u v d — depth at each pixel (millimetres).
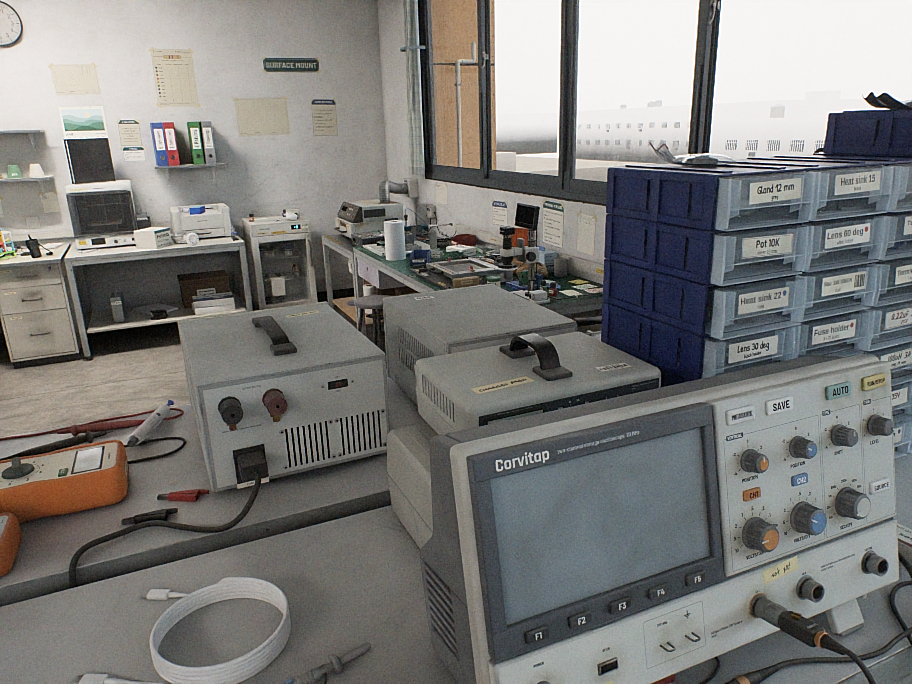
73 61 4963
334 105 5816
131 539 705
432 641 540
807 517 496
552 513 430
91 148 4926
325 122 5822
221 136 5510
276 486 802
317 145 5846
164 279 5617
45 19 4829
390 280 4247
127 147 5252
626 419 455
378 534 710
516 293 3186
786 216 681
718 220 619
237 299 5623
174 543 698
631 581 458
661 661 468
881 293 740
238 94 5481
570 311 3093
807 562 518
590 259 3472
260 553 684
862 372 529
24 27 4791
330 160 5926
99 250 4885
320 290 6198
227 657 550
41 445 927
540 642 427
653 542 463
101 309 5478
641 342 746
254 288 5665
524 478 421
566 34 3392
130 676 533
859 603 589
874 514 545
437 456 461
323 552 682
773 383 507
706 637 483
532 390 617
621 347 777
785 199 634
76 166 4878
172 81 5260
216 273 5566
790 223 647
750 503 492
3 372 4655
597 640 446
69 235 5223
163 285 5626
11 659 554
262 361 799
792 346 694
